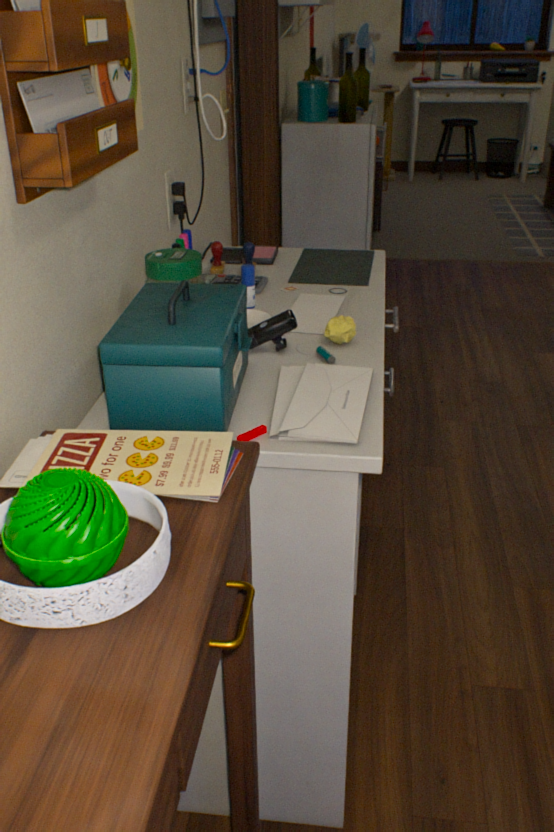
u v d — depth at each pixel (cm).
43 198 102.0
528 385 298.1
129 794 52.7
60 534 65.9
